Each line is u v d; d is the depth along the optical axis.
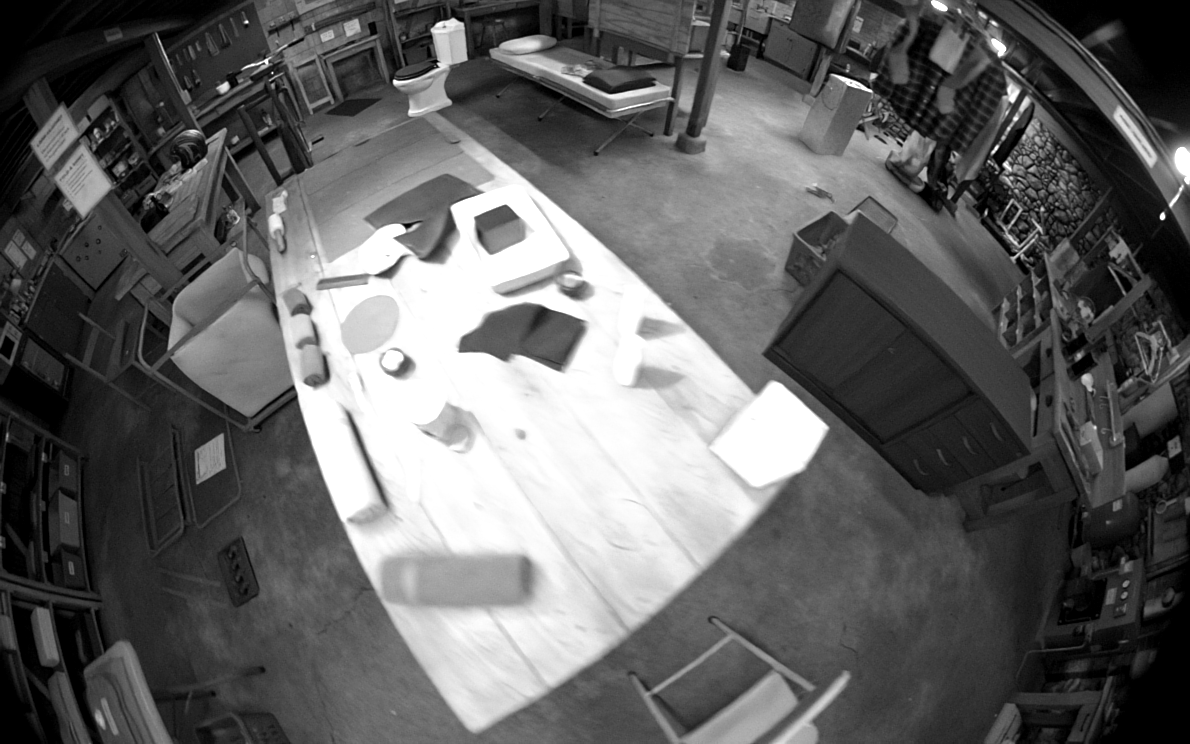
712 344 1.767
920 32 0.850
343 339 0.778
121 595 0.876
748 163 2.623
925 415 1.141
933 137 1.178
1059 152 1.482
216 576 1.114
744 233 2.174
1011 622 0.900
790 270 2.003
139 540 1.085
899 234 2.381
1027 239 2.401
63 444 0.961
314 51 2.817
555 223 0.966
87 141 1.159
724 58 3.943
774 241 2.159
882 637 1.068
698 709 1.015
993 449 0.868
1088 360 0.617
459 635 0.519
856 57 3.532
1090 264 1.645
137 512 1.159
